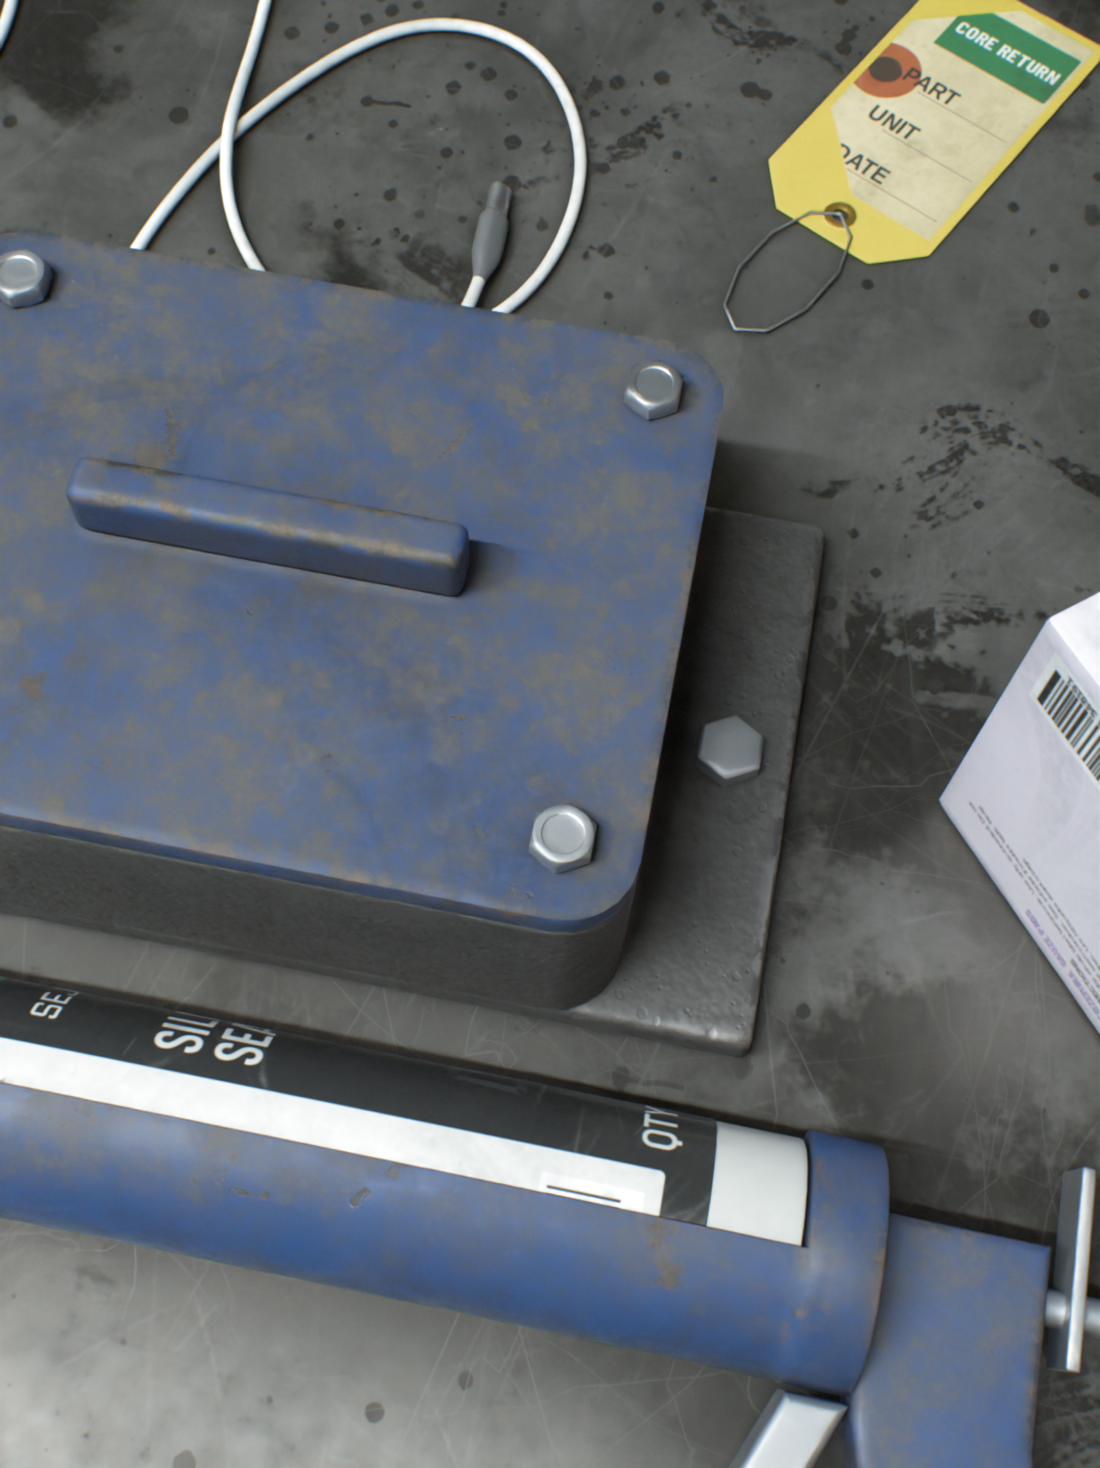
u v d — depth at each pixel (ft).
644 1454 1.266
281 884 1.212
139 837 1.185
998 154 1.779
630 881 1.176
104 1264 1.317
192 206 1.743
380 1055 1.259
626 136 1.789
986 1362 1.191
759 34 1.849
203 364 1.350
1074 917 1.345
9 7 1.833
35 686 1.232
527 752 1.215
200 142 1.777
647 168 1.771
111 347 1.355
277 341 1.360
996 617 1.559
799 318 1.695
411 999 1.405
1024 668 1.241
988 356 1.678
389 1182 1.177
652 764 1.213
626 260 1.722
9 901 1.388
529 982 1.306
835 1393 1.207
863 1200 1.178
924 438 1.638
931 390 1.661
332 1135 1.192
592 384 1.347
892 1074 1.384
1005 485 1.617
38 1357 1.289
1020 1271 1.209
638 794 1.203
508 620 1.259
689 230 1.739
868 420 1.646
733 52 1.838
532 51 1.818
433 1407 1.277
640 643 1.253
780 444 1.633
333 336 1.363
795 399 1.655
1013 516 1.603
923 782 1.490
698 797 1.439
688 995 1.368
